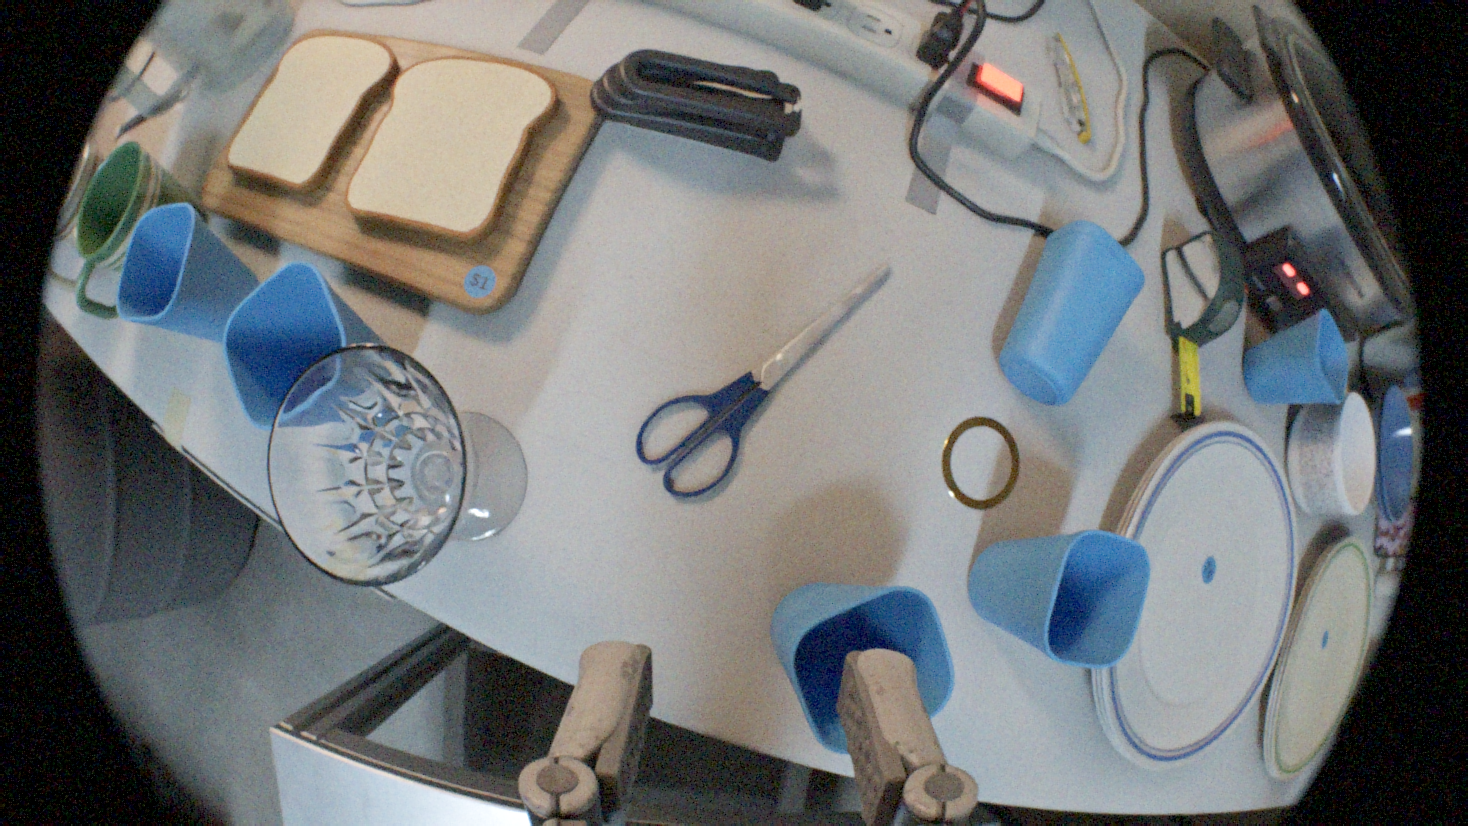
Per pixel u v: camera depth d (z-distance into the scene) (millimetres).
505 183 310
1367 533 417
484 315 329
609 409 332
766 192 359
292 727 354
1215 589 351
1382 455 343
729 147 354
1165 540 349
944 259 368
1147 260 394
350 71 306
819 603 263
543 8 360
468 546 312
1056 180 391
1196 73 450
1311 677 362
